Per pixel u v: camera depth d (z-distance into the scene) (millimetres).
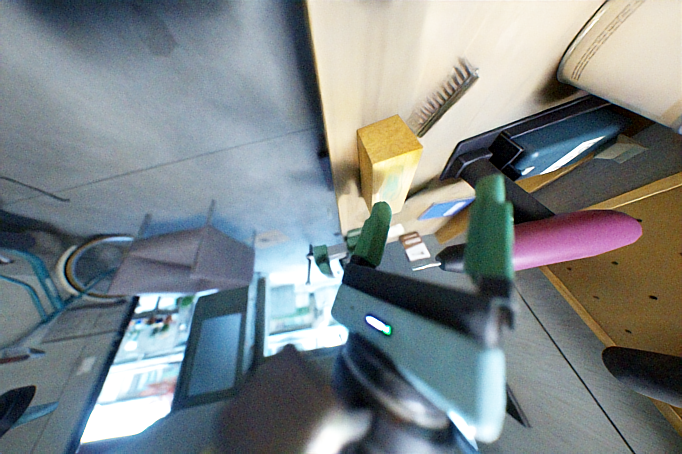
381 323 86
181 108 734
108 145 818
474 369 54
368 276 110
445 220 528
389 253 1358
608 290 235
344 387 76
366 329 91
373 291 101
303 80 720
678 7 101
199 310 2414
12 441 1025
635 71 120
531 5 119
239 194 1309
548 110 202
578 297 268
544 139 196
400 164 158
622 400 258
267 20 555
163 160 940
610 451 284
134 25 518
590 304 256
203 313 2394
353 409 55
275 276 4645
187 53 590
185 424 1958
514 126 209
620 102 137
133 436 1549
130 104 690
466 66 147
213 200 1306
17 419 126
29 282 1190
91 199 1099
